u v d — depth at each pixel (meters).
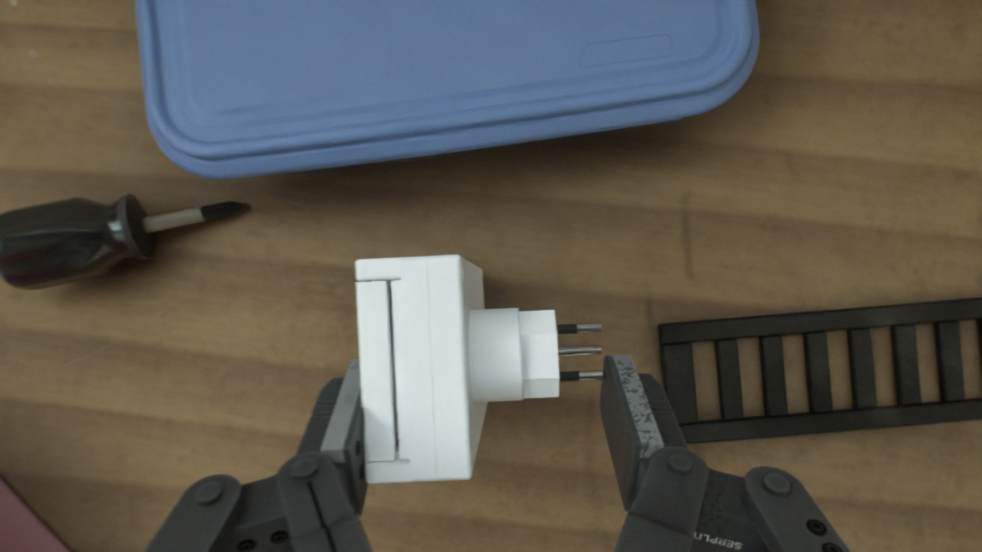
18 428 0.254
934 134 0.241
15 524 0.237
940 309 0.235
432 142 0.204
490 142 0.205
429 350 0.142
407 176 0.249
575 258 0.246
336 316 0.249
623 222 0.246
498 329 0.155
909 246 0.241
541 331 0.157
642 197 0.246
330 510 0.113
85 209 0.226
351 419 0.138
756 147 0.244
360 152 0.205
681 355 0.238
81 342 0.253
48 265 0.220
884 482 0.239
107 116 0.255
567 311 0.246
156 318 0.252
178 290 0.252
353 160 0.207
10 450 0.254
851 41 0.244
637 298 0.245
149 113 0.208
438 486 0.246
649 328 0.244
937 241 0.240
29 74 0.257
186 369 0.251
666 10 0.198
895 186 0.242
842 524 0.240
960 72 0.242
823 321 0.236
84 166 0.255
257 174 0.210
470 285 0.171
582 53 0.198
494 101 0.200
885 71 0.243
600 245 0.246
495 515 0.245
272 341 0.250
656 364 0.244
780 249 0.243
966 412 0.233
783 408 0.237
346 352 0.249
